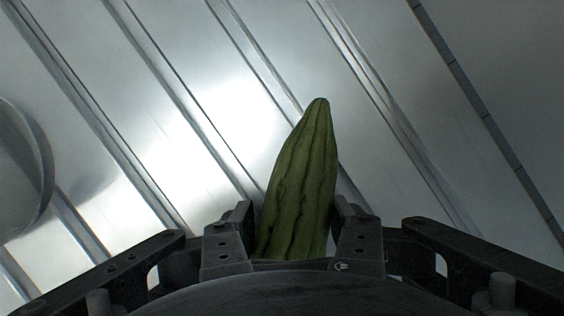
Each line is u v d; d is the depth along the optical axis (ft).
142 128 0.548
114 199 0.556
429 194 0.571
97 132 0.549
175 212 0.600
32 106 0.540
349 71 0.550
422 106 0.558
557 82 0.408
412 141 0.588
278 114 0.552
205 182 0.558
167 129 0.549
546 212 3.198
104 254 0.596
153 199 0.579
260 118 0.552
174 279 0.368
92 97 0.542
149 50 0.576
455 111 0.560
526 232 0.581
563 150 0.466
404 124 0.573
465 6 0.462
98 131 0.552
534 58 0.416
